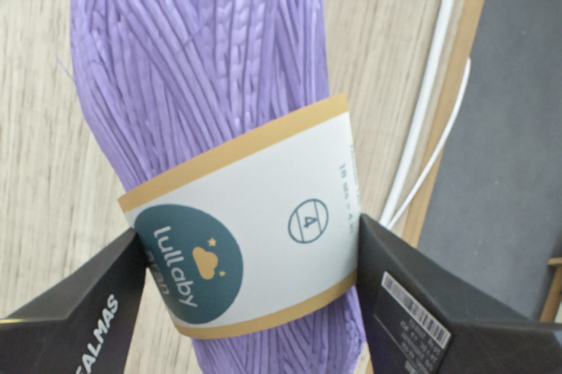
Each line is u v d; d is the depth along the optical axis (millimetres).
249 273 98
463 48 226
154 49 77
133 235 108
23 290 203
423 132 231
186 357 229
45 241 200
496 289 1147
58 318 79
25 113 187
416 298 79
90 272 93
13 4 177
